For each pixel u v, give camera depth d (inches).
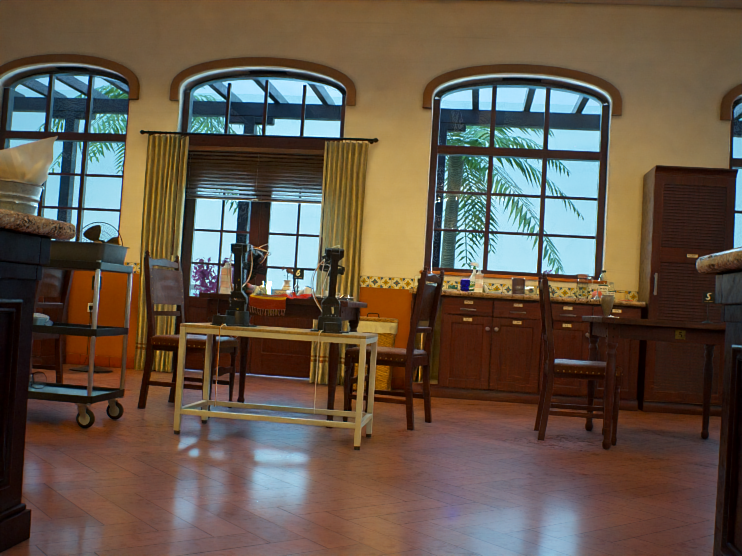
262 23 310.52
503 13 300.37
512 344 275.23
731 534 79.28
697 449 193.41
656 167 271.09
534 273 299.19
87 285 313.65
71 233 95.55
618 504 130.88
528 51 298.72
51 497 113.03
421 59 303.02
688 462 174.39
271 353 314.01
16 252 88.00
